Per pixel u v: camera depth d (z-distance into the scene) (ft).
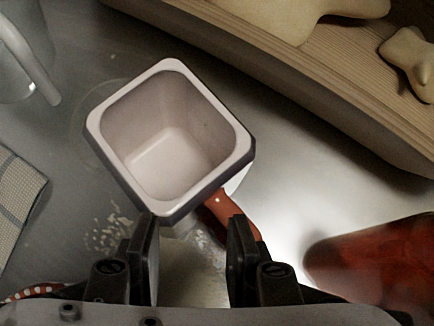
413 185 1.039
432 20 1.186
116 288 0.300
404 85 1.073
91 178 0.965
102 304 0.239
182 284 0.906
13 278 0.862
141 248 0.367
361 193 1.016
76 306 0.214
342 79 0.719
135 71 1.065
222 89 1.070
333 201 1.003
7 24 0.596
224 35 0.788
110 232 0.929
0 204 0.883
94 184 0.961
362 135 0.925
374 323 0.215
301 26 0.974
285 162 1.023
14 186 0.886
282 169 1.016
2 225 0.871
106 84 1.046
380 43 1.113
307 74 0.730
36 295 0.756
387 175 1.040
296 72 0.757
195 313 0.236
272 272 0.352
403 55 1.002
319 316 0.230
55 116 1.005
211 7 0.743
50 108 1.011
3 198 0.884
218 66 1.091
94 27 1.102
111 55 1.075
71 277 0.884
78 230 0.922
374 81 1.063
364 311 0.234
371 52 1.096
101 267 0.347
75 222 0.927
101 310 0.229
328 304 0.249
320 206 0.996
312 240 0.967
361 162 1.044
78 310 0.212
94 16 1.116
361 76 1.062
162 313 0.234
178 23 0.896
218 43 0.889
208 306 0.895
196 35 0.927
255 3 0.940
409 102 1.056
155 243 0.438
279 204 0.988
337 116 0.905
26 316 0.204
